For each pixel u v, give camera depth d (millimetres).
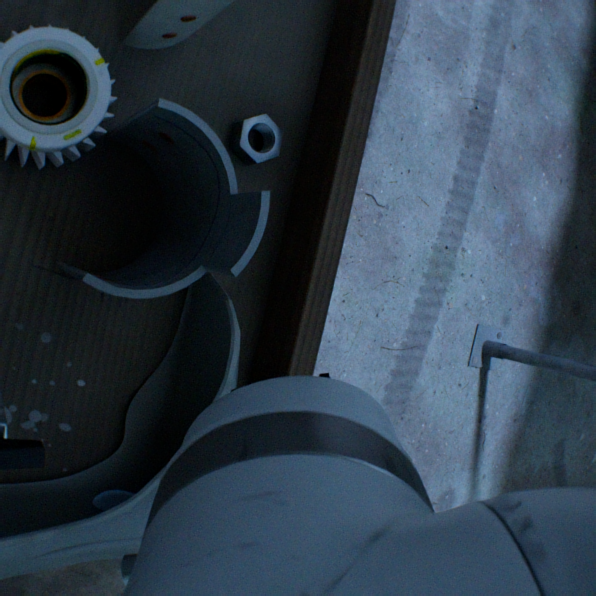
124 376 358
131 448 357
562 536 79
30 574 1090
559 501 89
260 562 89
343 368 1435
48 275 326
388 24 366
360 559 87
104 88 280
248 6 365
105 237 340
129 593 97
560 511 85
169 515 115
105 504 352
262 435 129
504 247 1693
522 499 94
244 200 253
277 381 188
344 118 361
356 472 117
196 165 290
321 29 396
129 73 333
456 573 78
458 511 98
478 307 1664
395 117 1416
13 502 322
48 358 332
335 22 395
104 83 280
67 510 340
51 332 331
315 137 388
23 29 296
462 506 102
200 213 299
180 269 278
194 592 86
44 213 320
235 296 391
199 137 263
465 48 1514
